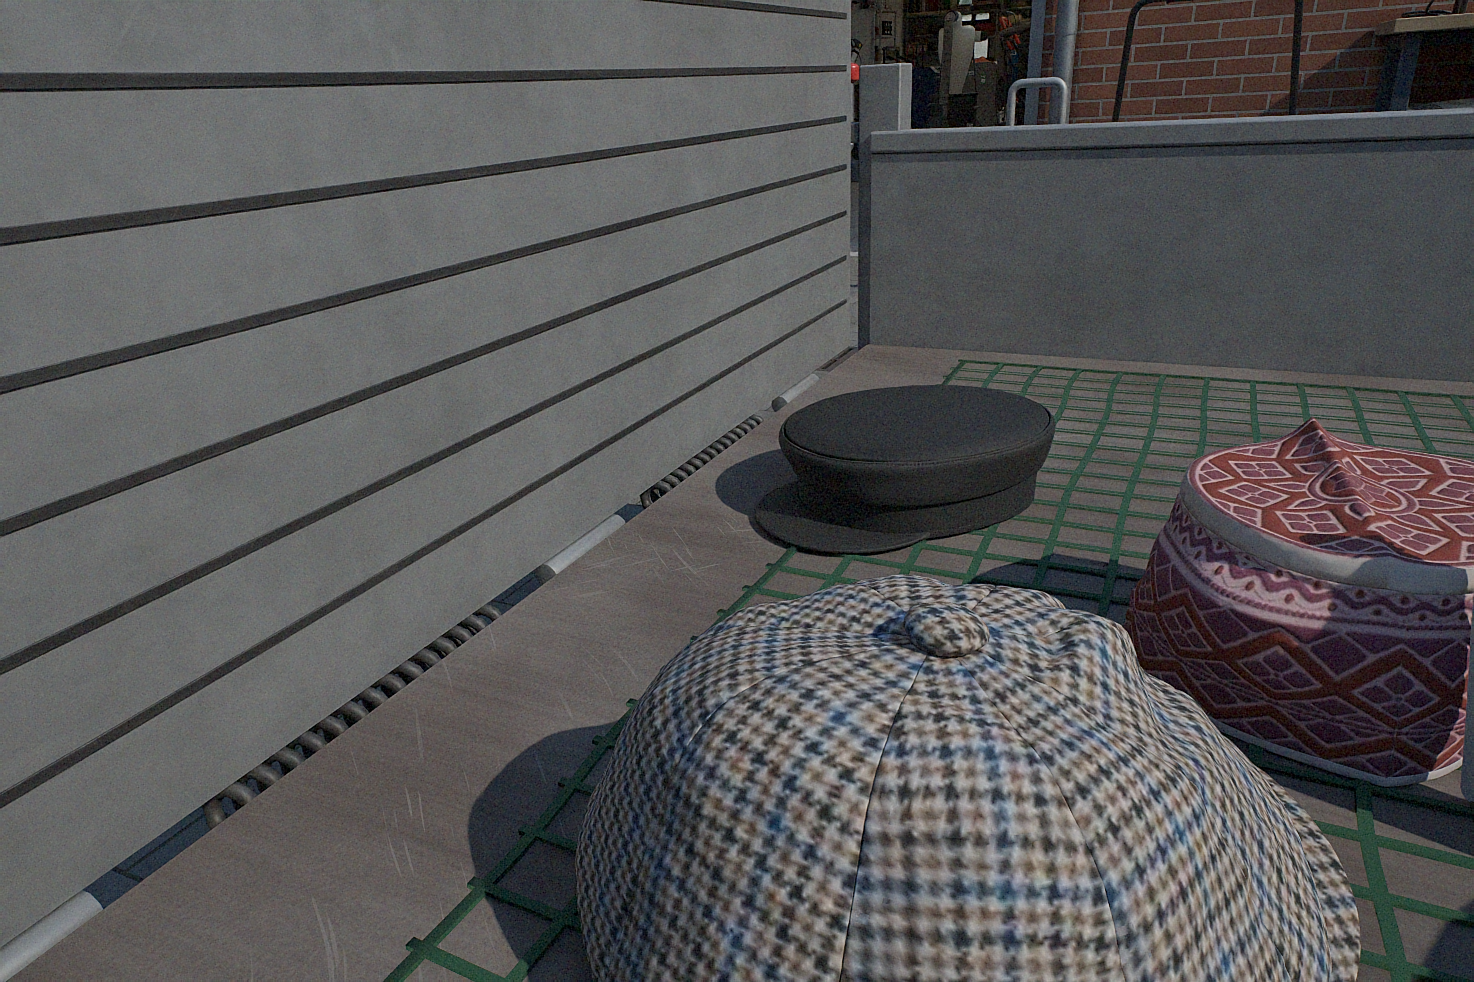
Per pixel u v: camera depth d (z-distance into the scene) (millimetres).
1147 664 554
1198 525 517
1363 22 3621
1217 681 505
